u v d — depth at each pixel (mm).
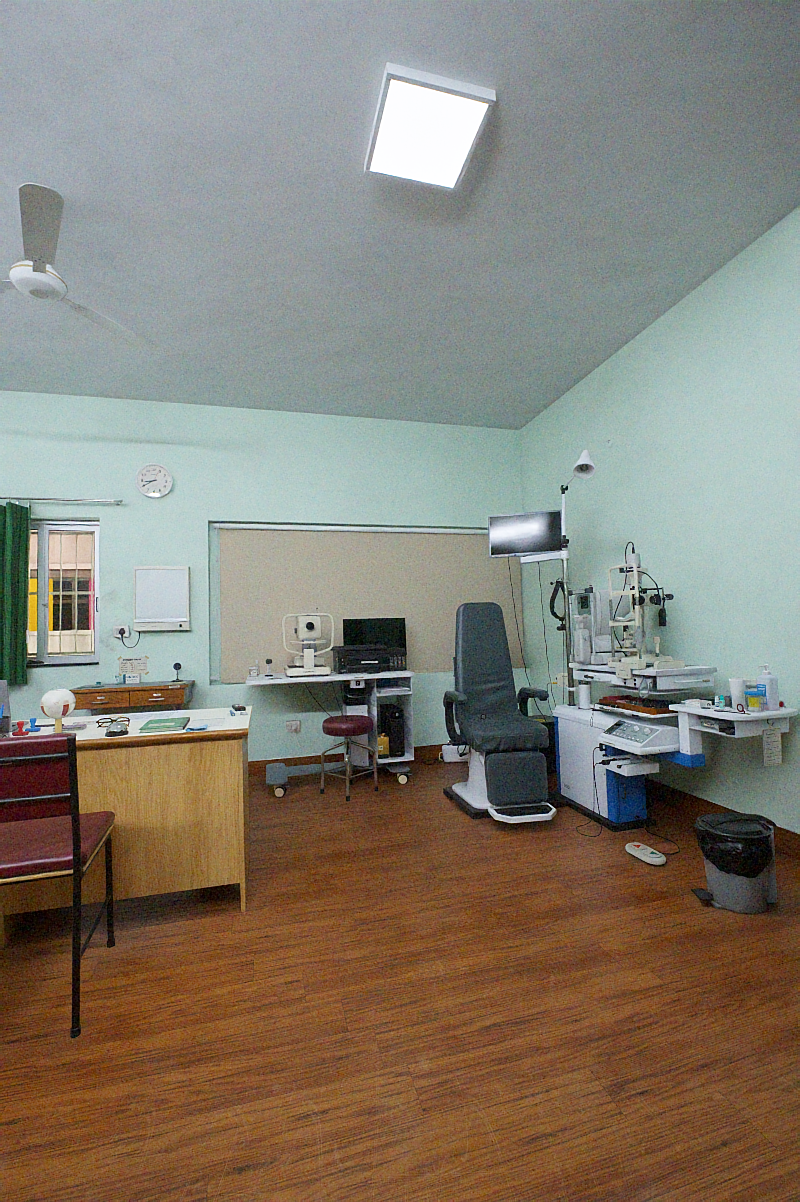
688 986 1569
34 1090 1260
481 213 2346
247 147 1986
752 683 2592
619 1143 1091
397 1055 1349
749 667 2633
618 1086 1231
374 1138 1122
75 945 1467
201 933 1941
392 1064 1320
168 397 4058
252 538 4321
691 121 1925
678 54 1689
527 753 3015
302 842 2782
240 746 2123
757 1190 983
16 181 2089
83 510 3937
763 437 2536
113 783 1993
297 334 3263
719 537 2797
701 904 2032
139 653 3981
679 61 1711
